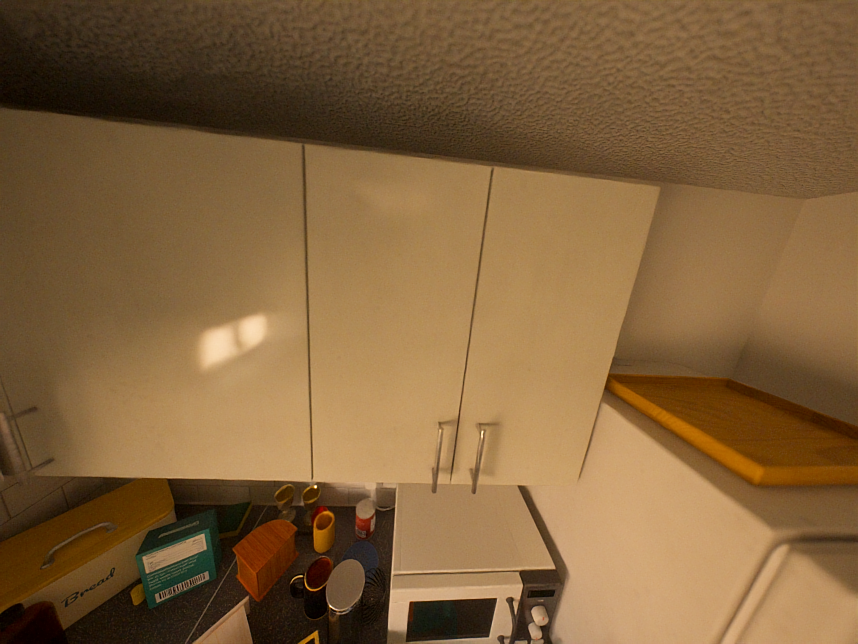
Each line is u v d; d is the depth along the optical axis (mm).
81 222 395
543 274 458
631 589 455
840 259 714
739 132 476
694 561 363
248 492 927
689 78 361
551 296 469
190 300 434
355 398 498
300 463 528
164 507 740
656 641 406
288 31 341
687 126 472
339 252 429
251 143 383
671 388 636
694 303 852
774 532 292
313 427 509
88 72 468
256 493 930
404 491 783
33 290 416
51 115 360
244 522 874
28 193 382
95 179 382
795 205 789
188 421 490
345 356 475
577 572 590
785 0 253
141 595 661
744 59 323
